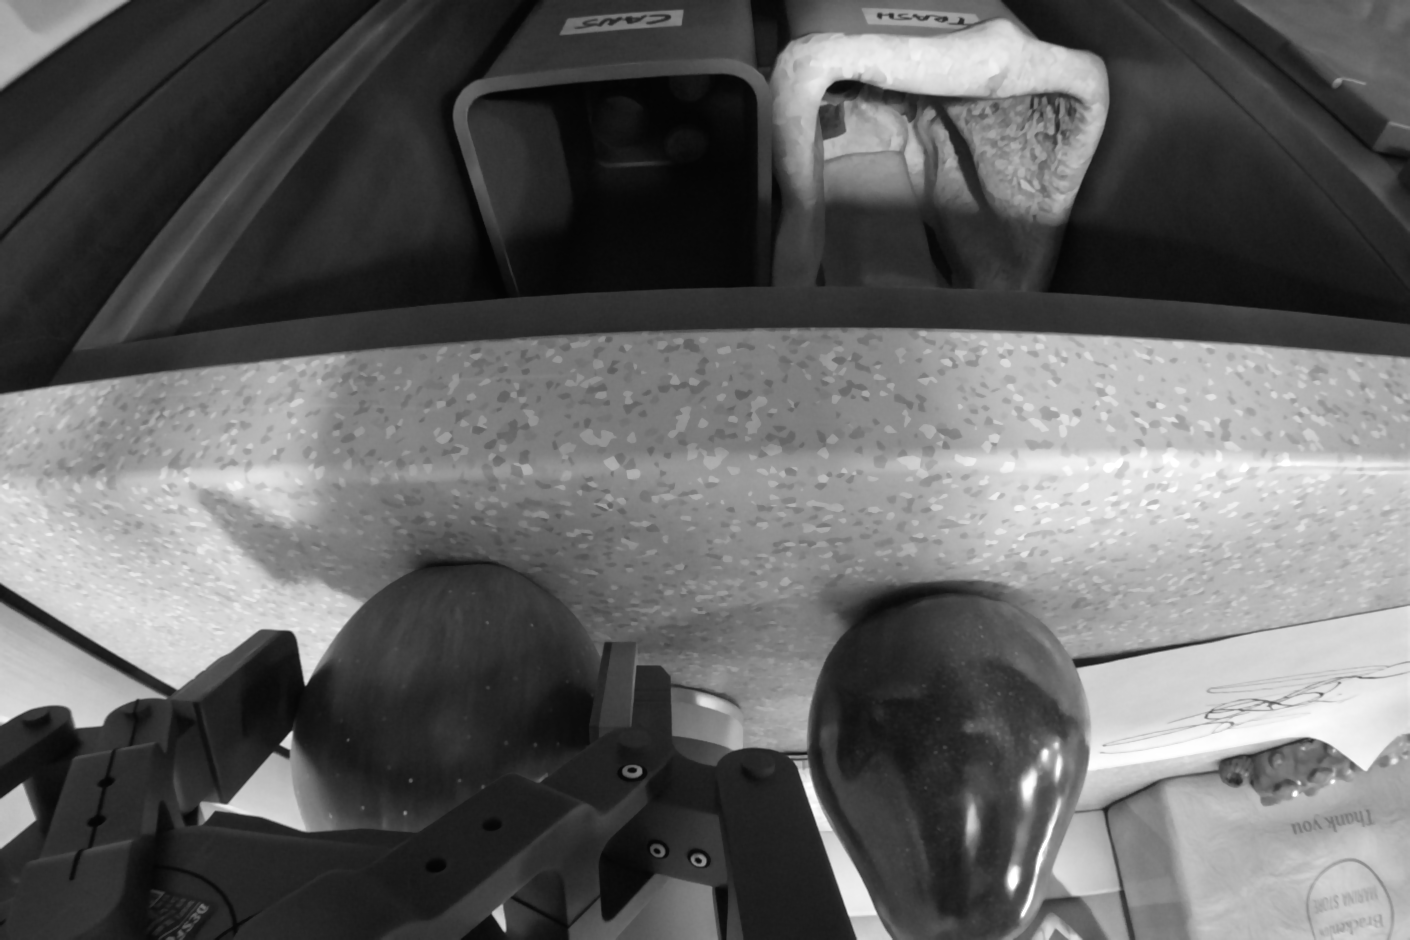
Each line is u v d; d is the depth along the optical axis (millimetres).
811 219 586
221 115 327
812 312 198
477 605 142
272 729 128
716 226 891
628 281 835
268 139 299
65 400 155
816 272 659
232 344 207
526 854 72
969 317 196
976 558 160
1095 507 142
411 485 137
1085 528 149
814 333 150
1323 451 128
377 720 120
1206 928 360
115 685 263
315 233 359
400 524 150
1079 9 505
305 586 179
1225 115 348
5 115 196
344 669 128
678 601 180
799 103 489
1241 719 303
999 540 153
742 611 184
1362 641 219
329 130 361
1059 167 532
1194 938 363
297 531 154
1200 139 378
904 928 140
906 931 140
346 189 388
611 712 114
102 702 254
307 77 346
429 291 520
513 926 87
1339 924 356
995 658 145
